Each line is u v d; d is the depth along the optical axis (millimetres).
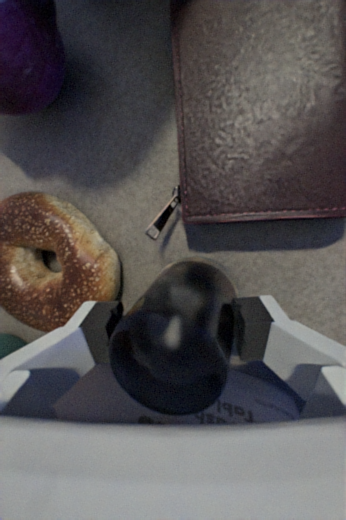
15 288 107
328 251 88
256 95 62
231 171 69
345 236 84
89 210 115
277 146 64
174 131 94
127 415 72
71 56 100
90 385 81
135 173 104
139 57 91
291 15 54
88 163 110
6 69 68
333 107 56
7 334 153
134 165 103
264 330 56
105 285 102
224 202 72
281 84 59
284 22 55
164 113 94
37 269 118
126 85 96
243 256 98
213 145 70
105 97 100
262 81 60
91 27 94
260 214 70
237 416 81
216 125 68
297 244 91
